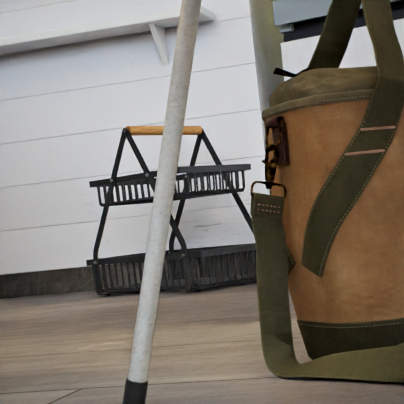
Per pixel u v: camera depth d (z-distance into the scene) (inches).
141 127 97.09
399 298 37.66
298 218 38.95
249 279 95.61
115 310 80.18
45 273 116.96
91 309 84.14
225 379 38.66
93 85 112.62
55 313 83.91
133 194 111.41
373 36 38.80
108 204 98.30
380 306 37.59
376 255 37.45
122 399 36.50
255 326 56.95
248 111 107.57
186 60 32.22
